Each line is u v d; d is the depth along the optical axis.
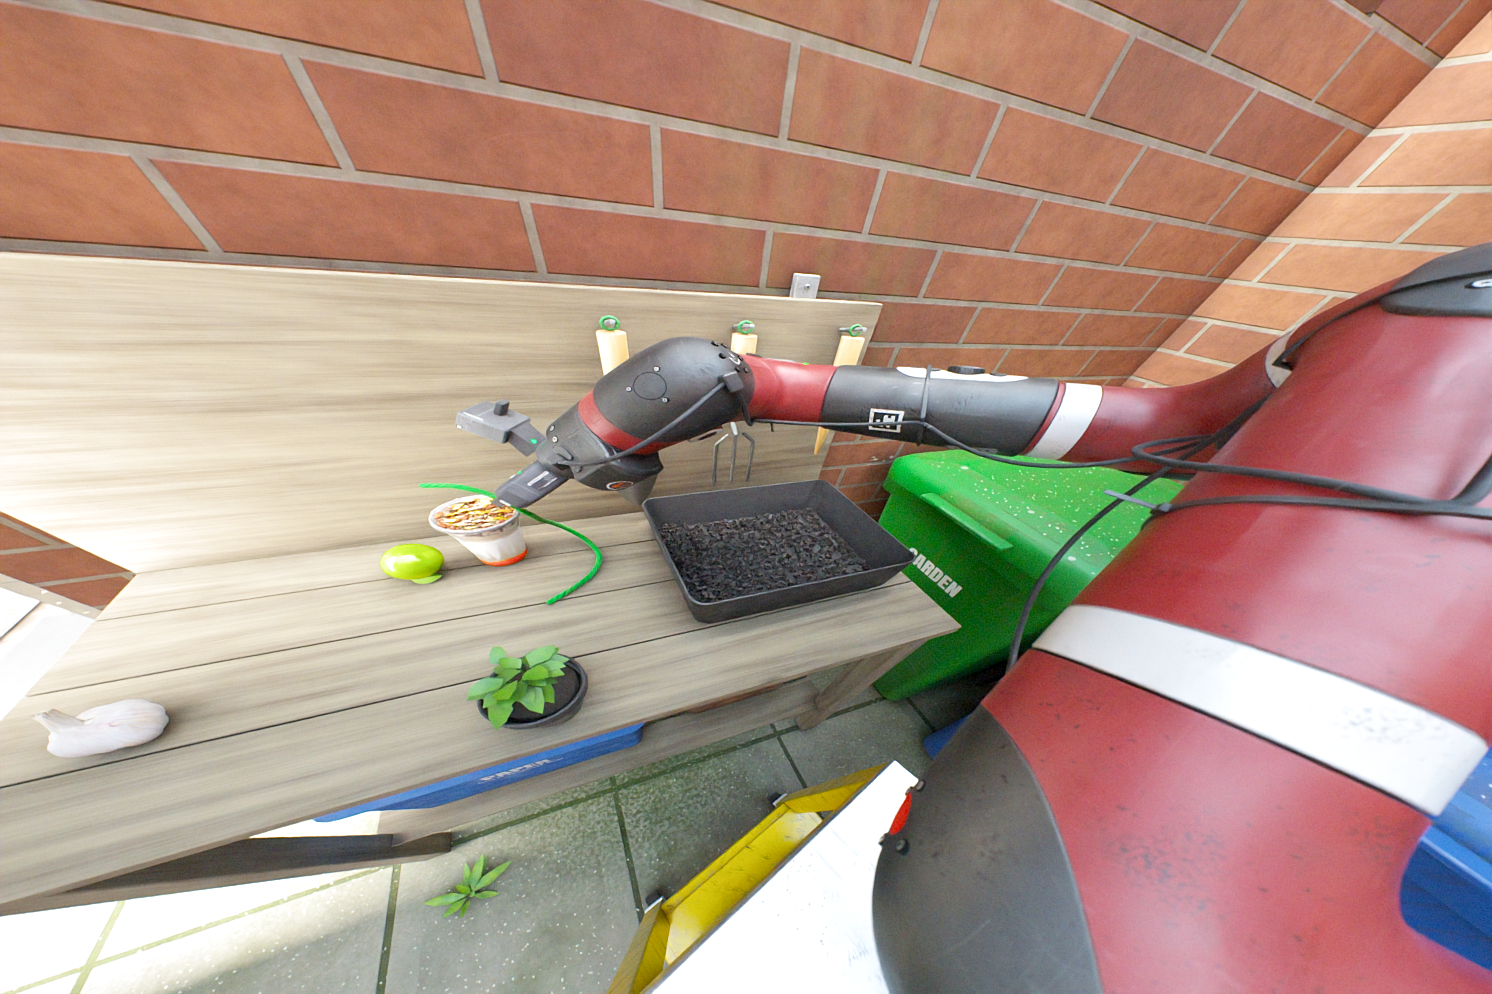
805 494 0.724
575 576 0.571
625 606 0.537
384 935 0.762
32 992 0.673
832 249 0.478
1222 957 0.100
